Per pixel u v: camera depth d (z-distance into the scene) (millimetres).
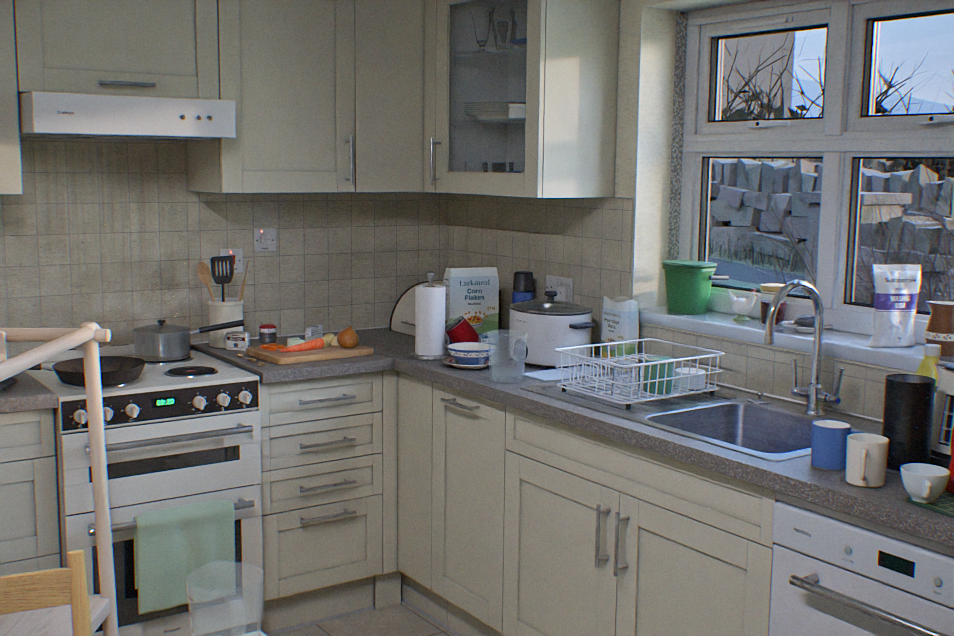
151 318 3773
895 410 2314
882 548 2143
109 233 3656
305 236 4066
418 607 3823
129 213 3685
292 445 3512
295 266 4057
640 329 3527
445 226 4412
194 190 3740
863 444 2210
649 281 3595
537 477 3088
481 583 3378
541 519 3099
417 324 3625
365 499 3684
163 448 3220
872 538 2160
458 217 4352
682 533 2624
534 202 3939
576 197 3505
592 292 3710
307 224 4064
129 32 3316
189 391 3248
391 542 3765
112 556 2898
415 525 3671
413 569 3703
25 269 3519
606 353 3519
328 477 3602
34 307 3549
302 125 3675
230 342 3753
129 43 3320
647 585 2752
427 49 3878
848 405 2888
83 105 3124
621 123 3546
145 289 3748
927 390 2292
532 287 3878
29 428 3041
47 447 3067
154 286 3765
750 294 3303
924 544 2074
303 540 3577
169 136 3334
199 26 3427
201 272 3844
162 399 3203
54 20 3191
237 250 3910
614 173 3583
